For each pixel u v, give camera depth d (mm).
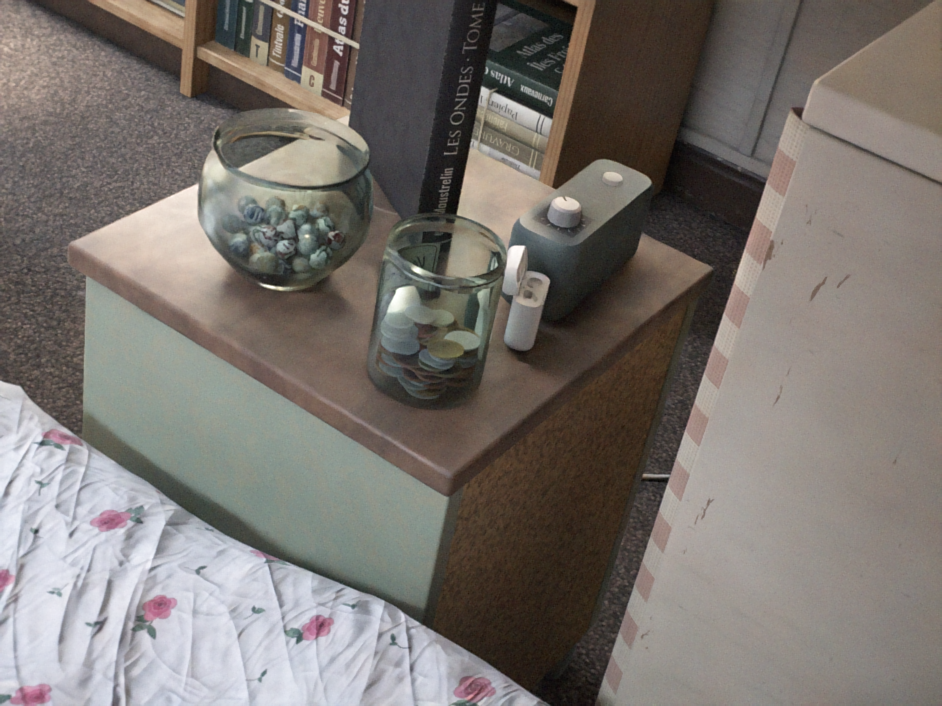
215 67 2232
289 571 963
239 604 916
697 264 1185
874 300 717
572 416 1081
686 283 1160
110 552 938
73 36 2335
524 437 1019
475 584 1079
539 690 1432
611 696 1046
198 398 1065
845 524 780
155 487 1141
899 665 797
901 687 802
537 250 1057
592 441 1147
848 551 786
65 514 963
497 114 1976
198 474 1102
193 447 1092
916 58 729
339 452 999
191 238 1097
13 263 1836
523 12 2102
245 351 1002
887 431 742
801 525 796
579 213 1066
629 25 1876
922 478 742
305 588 943
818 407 760
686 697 898
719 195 2199
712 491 822
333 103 2121
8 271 1822
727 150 2161
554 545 1192
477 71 1074
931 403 722
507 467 1020
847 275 720
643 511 1663
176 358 1061
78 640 869
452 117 1088
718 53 2119
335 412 973
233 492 1086
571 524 1204
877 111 678
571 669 1460
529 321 1030
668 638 887
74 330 1751
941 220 681
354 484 1004
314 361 1004
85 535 948
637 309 1120
